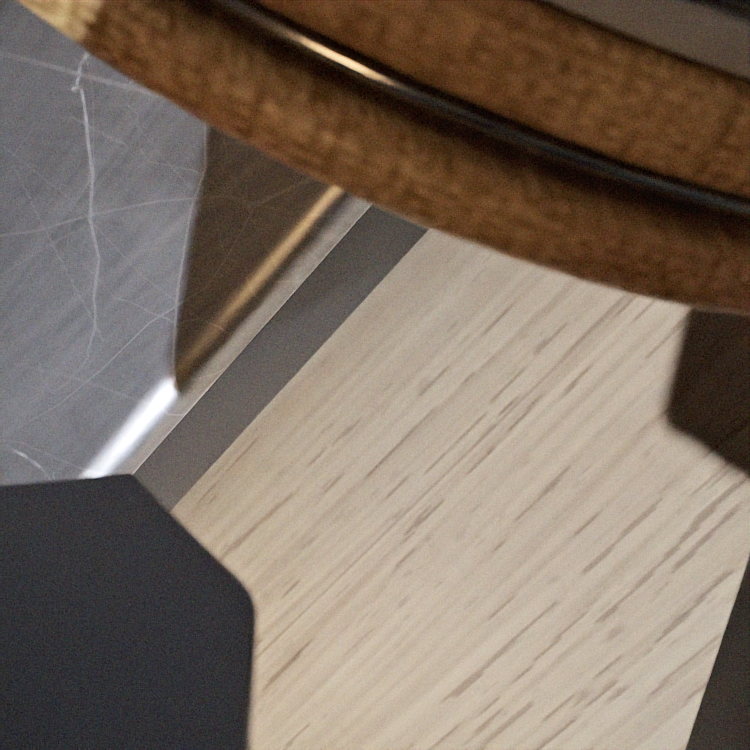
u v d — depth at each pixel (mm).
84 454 163
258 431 207
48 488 83
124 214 158
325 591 202
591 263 79
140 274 158
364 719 199
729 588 172
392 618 196
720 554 172
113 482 85
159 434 162
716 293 82
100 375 161
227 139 151
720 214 85
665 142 74
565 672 183
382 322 195
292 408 203
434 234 191
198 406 177
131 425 160
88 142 161
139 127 157
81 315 162
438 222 78
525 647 186
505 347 186
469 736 191
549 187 78
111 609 64
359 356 197
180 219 154
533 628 185
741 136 74
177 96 77
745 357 169
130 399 159
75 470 164
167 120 155
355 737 200
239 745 52
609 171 79
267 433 206
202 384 158
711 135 74
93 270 161
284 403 204
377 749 198
